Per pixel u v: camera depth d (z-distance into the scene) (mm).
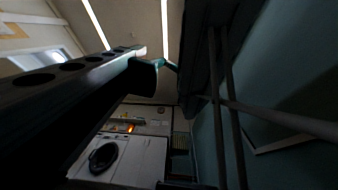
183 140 1922
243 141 528
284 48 347
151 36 1710
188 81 626
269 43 403
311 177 267
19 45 1197
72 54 1813
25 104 149
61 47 1625
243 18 364
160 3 1369
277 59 369
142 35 1713
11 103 138
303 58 294
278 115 138
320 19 262
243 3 334
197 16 374
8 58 1967
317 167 257
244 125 526
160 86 2643
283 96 344
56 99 191
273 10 392
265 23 425
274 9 388
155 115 2653
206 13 353
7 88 157
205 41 437
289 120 124
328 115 242
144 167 1200
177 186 411
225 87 739
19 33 1184
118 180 1104
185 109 854
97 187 219
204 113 1217
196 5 351
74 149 259
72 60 281
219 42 434
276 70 371
